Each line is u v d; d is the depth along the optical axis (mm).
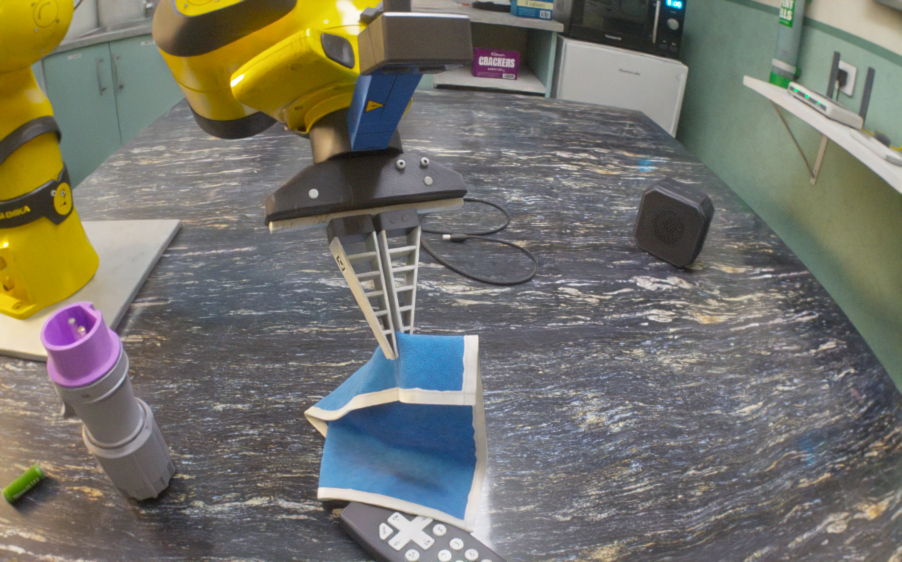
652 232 658
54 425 386
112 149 1909
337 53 279
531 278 610
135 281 556
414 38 204
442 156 917
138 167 870
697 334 535
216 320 527
